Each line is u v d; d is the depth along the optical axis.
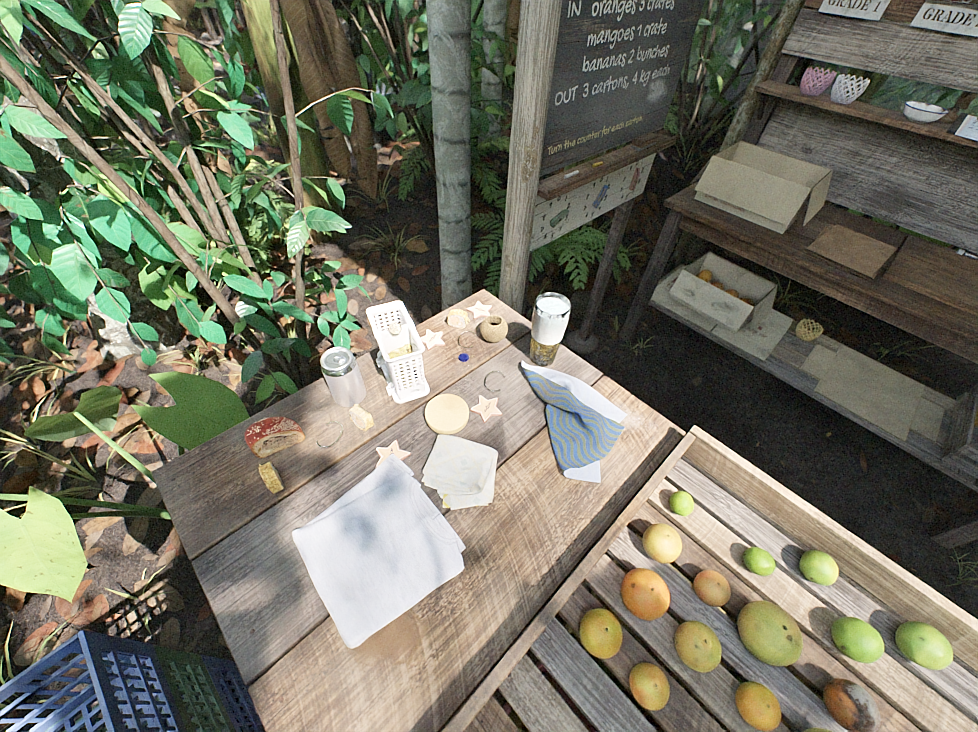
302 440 0.772
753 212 1.473
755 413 1.920
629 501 0.736
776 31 1.582
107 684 0.676
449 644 0.575
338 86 1.482
